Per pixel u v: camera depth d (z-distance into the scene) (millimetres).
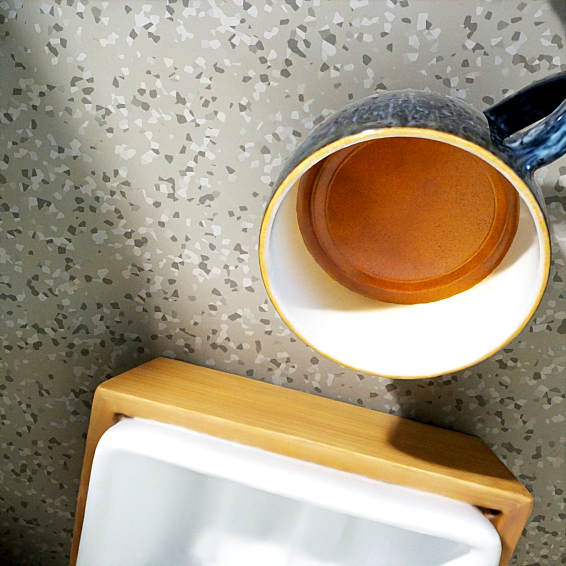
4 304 323
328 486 280
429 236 259
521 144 223
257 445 289
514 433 320
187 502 324
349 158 251
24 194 302
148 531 326
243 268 304
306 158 224
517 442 322
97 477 288
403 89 269
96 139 289
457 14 258
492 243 257
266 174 287
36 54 279
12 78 284
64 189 299
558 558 343
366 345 257
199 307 313
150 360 326
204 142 285
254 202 292
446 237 258
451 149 246
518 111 247
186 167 290
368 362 251
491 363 308
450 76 266
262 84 274
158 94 280
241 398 303
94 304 318
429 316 265
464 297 263
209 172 290
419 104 228
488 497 287
